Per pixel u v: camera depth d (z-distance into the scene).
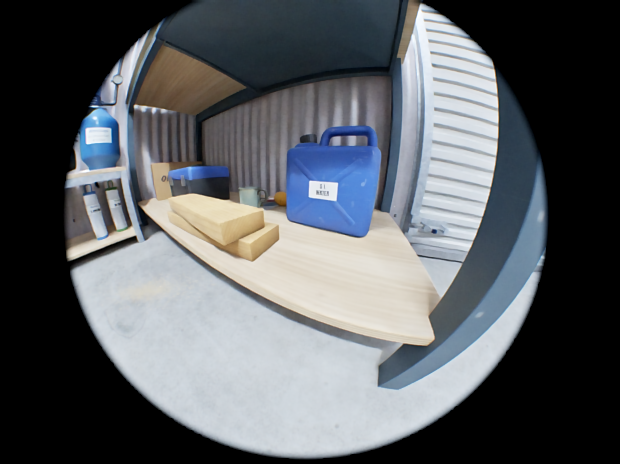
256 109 0.694
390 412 0.085
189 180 0.456
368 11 0.138
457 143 0.343
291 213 0.363
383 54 0.273
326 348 0.206
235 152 0.837
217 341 0.193
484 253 0.060
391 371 0.120
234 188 0.939
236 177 0.908
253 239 0.203
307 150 0.294
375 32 0.198
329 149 0.270
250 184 0.873
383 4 0.109
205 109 0.786
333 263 0.212
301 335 0.232
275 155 0.737
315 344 0.214
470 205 0.382
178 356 0.140
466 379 0.081
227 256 0.211
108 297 0.167
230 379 0.134
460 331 0.061
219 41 0.222
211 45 0.228
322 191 0.302
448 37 0.188
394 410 0.086
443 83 0.293
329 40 0.257
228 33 0.202
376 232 0.334
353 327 0.116
